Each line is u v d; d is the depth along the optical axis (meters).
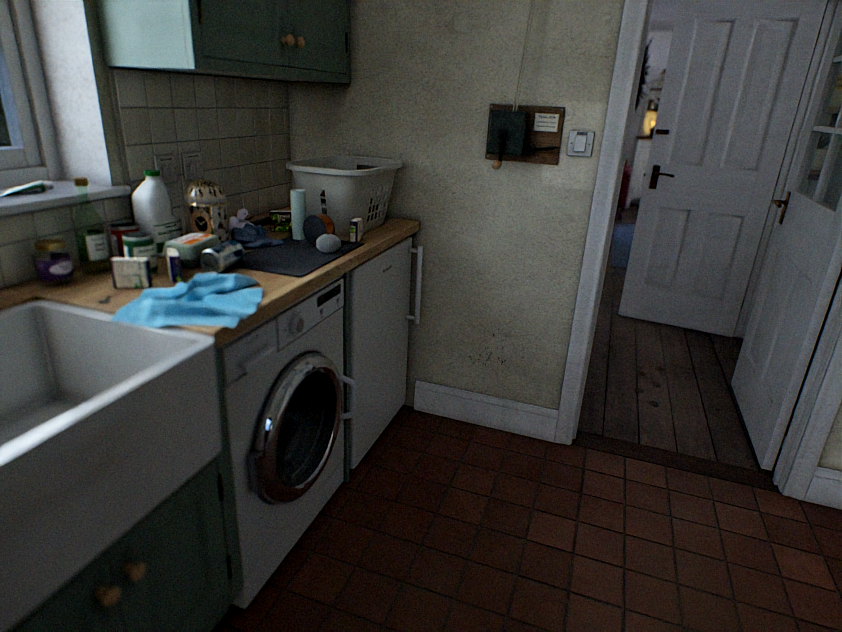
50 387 1.324
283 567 1.683
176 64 1.400
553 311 2.197
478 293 2.282
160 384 0.992
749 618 1.588
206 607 1.325
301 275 1.502
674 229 3.522
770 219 3.301
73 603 0.946
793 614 1.611
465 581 1.665
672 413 2.645
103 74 1.476
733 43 3.082
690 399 2.781
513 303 2.244
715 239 3.433
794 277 2.277
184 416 1.070
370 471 2.132
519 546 1.806
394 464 2.180
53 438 0.805
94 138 1.521
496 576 1.688
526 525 1.898
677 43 3.201
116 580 1.032
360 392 1.998
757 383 2.493
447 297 2.337
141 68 1.575
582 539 1.848
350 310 1.834
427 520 1.898
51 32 1.451
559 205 2.052
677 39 3.195
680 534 1.890
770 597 1.661
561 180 2.019
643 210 3.565
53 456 0.810
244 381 1.333
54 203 1.373
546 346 2.257
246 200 2.129
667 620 1.569
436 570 1.698
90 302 1.257
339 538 1.803
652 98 7.821
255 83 2.065
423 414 2.534
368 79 2.141
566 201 2.038
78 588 0.951
